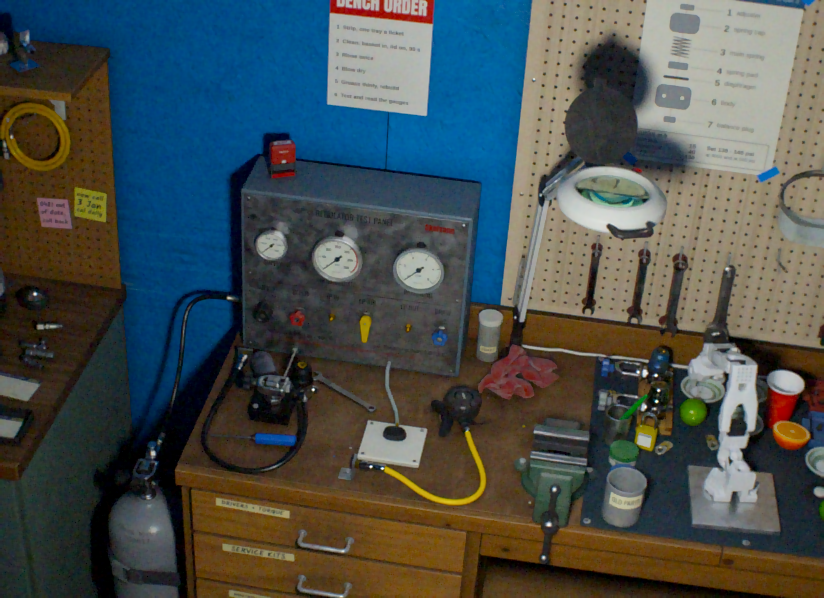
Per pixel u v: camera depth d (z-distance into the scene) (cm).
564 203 236.7
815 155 278.0
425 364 302.7
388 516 270.8
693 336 306.3
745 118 276.3
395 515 270.3
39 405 288.5
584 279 303.0
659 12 267.8
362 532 275.6
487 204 300.4
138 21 291.1
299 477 274.1
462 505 269.6
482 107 288.3
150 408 347.8
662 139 282.0
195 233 317.3
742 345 305.3
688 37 269.4
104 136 304.4
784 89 271.6
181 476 274.7
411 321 297.3
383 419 290.6
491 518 266.9
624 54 273.8
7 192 316.9
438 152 295.7
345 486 272.6
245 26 287.6
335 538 277.8
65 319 314.8
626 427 283.1
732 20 266.0
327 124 296.6
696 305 301.6
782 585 267.5
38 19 294.7
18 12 294.6
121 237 321.4
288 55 289.5
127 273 326.6
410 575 279.8
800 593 267.9
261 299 301.0
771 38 266.4
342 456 280.1
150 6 288.7
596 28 272.0
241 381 299.0
